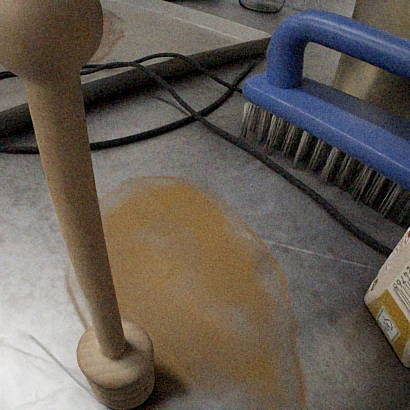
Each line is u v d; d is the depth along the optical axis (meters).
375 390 0.107
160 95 0.253
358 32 0.152
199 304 0.128
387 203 0.172
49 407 0.094
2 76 0.253
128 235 0.149
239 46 0.307
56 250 0.140
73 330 0.115
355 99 0.199
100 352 0.084
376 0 0.216
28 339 0.110
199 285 0.134
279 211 0.171
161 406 0.099
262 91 0.193
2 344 0.107
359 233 0.161
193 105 0.246
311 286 0.139
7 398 0.094
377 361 0.115
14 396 0.095
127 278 0.133
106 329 0.072
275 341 0.120
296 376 0.110
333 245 0.158
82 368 0.081
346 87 0.267
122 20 0.400
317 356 0.116
